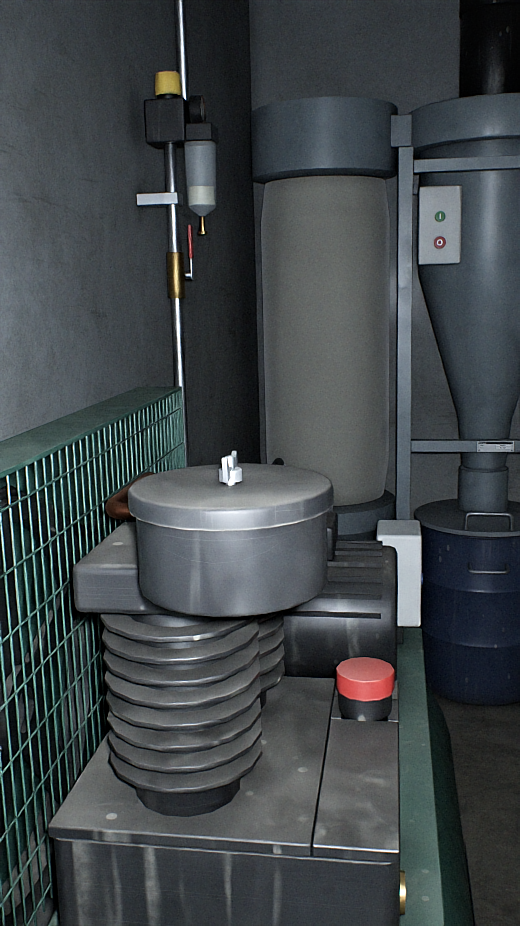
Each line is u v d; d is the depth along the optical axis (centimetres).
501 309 224.3
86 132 126.0
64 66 117.5
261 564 46.1
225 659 61.9
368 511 241.0
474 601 239.2
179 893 61.5
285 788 65.9
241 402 255.4
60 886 63.0
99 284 131.9
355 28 261.4
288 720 76.2
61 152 116.6
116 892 62.2
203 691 60.5
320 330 230.4
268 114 224.4
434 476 284.9
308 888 59.8
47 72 111.8
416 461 284.8
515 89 221.5
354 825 61.1
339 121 218.2
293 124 220.2
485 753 220.3
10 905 73.9
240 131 251.3
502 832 188.5
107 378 135.8
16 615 74.8
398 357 219.1
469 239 220.6
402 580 125.9
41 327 110.3
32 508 76.5
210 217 211.0
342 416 235.1
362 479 241.1
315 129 218.7
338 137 218.9
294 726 75.1
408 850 83.3
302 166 221.3
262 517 45.2
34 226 108.0
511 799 200.5
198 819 62.3
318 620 106.9
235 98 243.2
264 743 72.4
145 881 61.7
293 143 221.2
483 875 175.0
